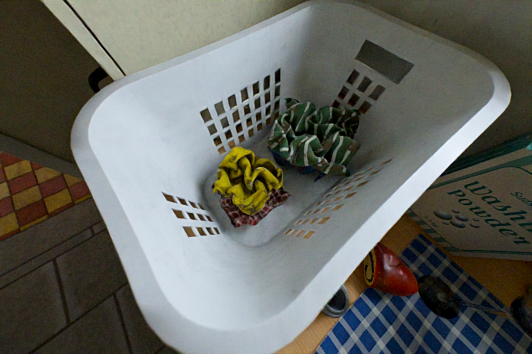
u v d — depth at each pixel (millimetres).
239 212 372
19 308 1062
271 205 370
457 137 199
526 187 248
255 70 331
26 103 628
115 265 1146
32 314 1050
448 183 311
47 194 1342
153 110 262
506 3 255
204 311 136
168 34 268
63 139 759
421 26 317
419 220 395
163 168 293
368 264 346
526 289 360
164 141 296
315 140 340
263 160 352
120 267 1142
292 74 404
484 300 346
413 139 294
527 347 322
